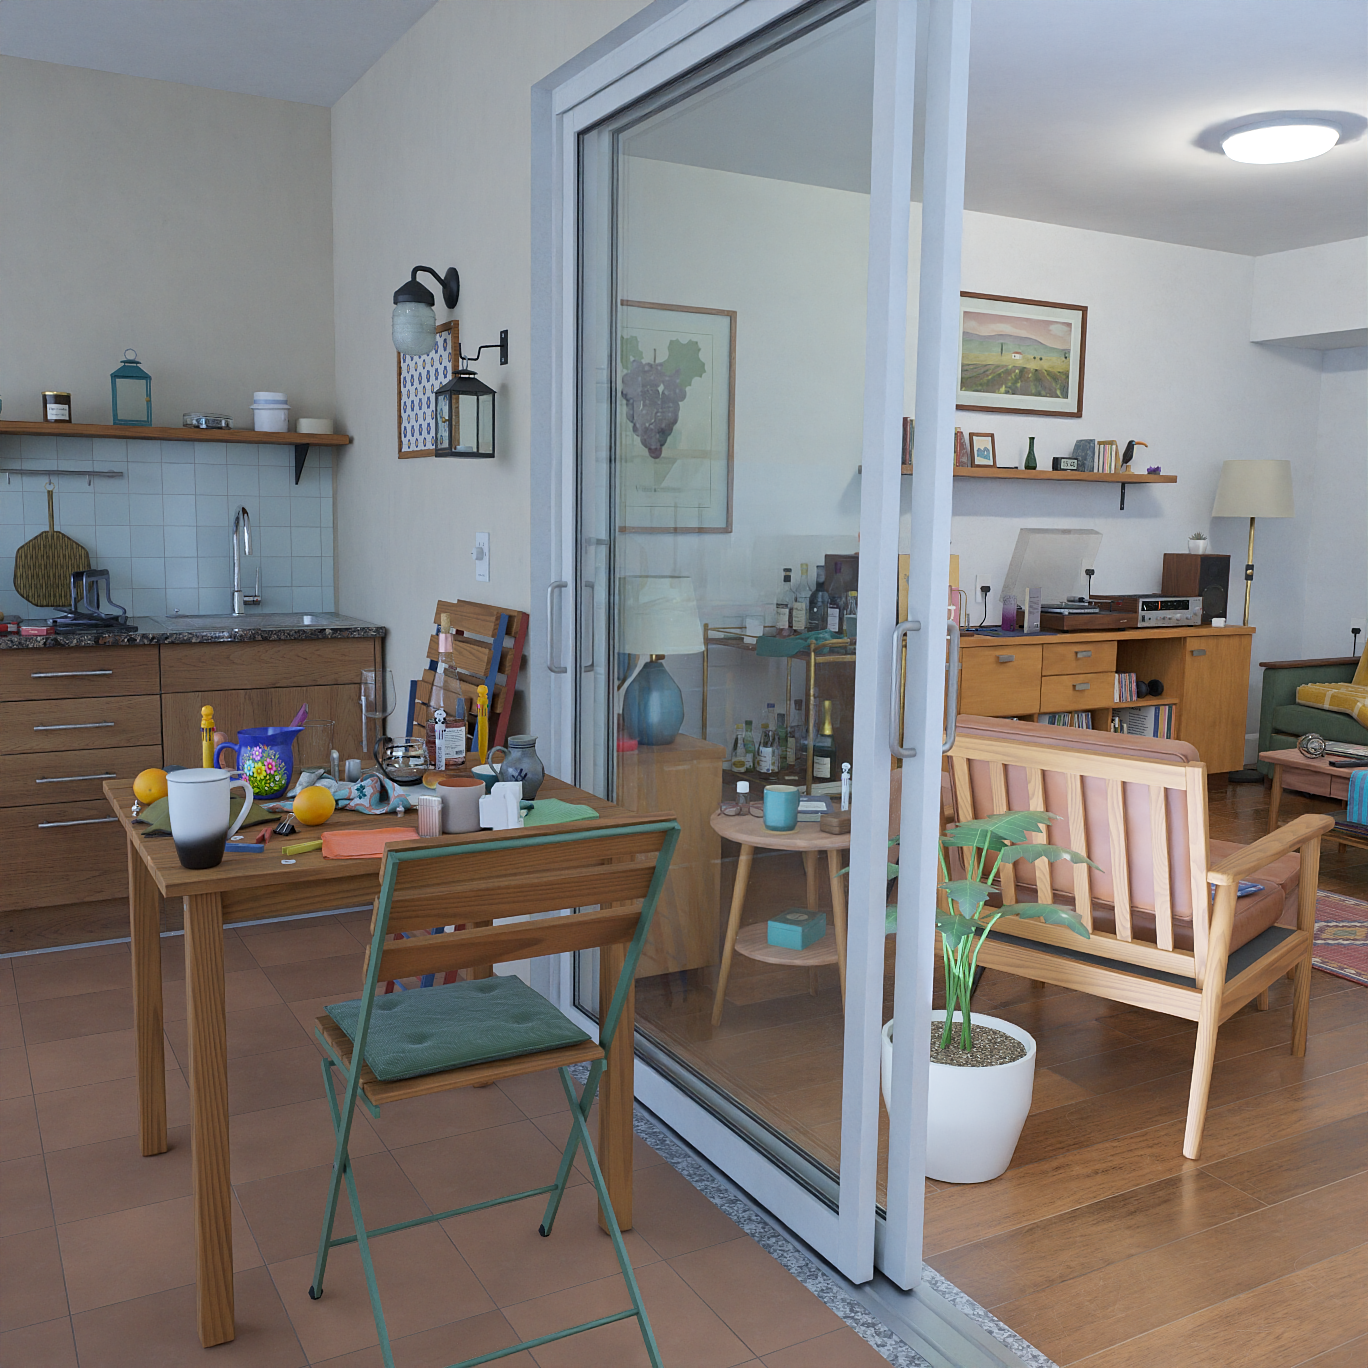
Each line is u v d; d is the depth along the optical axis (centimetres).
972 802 296.6
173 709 381.5
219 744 242.0
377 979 175.8
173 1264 224.0
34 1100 284.6
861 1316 212.5
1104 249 611.2
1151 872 275.9
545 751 315.5
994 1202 248.5
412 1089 189.3
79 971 363.3
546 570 310.3
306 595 450.9
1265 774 632.8
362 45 378.1
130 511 420.9
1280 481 630.4
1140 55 376.3
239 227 427.8
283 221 434.2
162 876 190.7
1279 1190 254.6
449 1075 193.9
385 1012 209.6
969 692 539.5
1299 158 454.3
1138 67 386.4
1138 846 276.1
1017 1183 255.7
